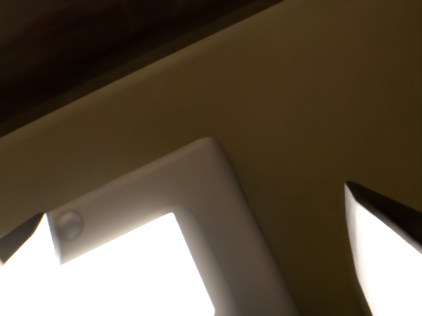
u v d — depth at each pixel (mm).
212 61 275
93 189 267
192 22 280
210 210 252
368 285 215
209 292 233
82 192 267
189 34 280
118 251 238
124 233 240
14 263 191
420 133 263
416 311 186
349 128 265
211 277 235
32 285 202
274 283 245
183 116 271
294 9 278
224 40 277
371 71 270
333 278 253
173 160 257
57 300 235
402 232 190
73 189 267
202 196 253
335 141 265
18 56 281
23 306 196
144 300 234
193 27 280
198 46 277
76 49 280
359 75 270
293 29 276
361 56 271
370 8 276
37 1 286
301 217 259
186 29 280
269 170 264
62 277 237
